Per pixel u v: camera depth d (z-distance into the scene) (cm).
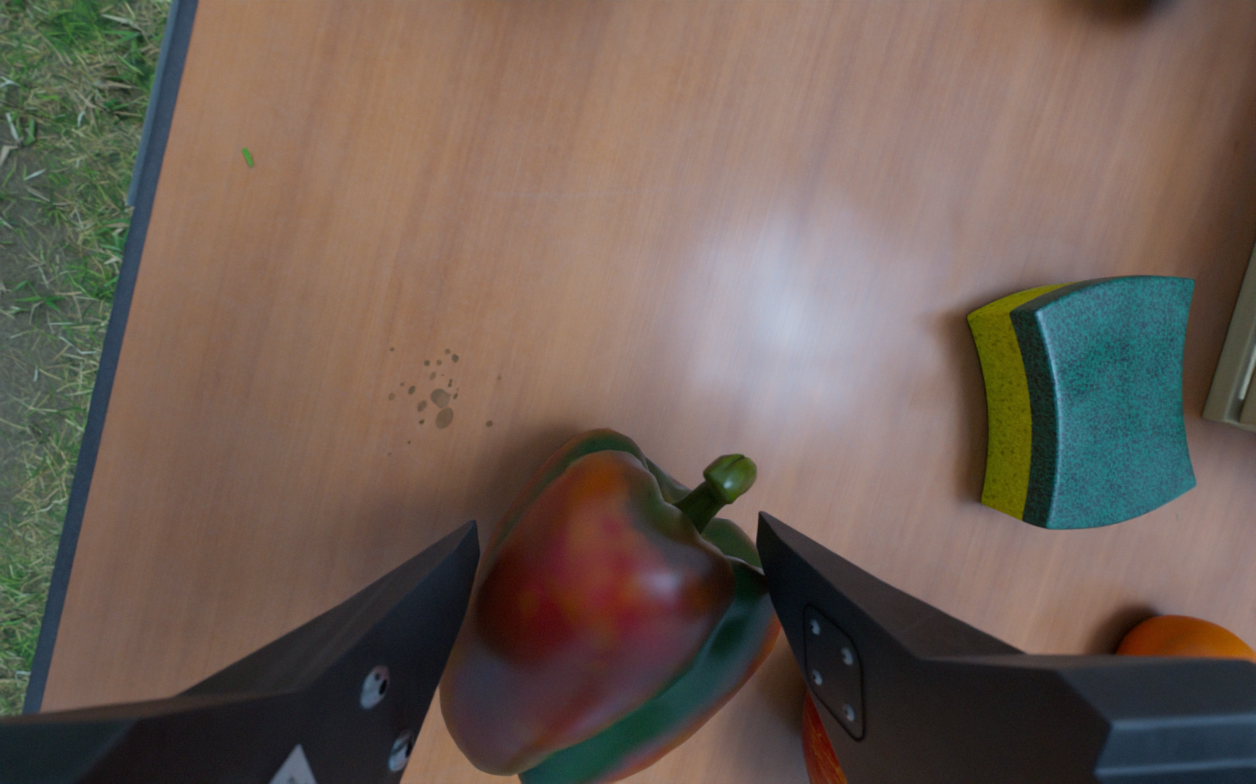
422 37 14.0
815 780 16.1
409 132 14.2
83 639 14.1
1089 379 16.5
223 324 13.9
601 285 15.8
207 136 13.3
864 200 17.2
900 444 18.6
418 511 15.5
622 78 15.2
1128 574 21.6
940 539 19.4
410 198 14.4
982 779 5.8
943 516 19.3
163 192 13.3
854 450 18.2
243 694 6.1
